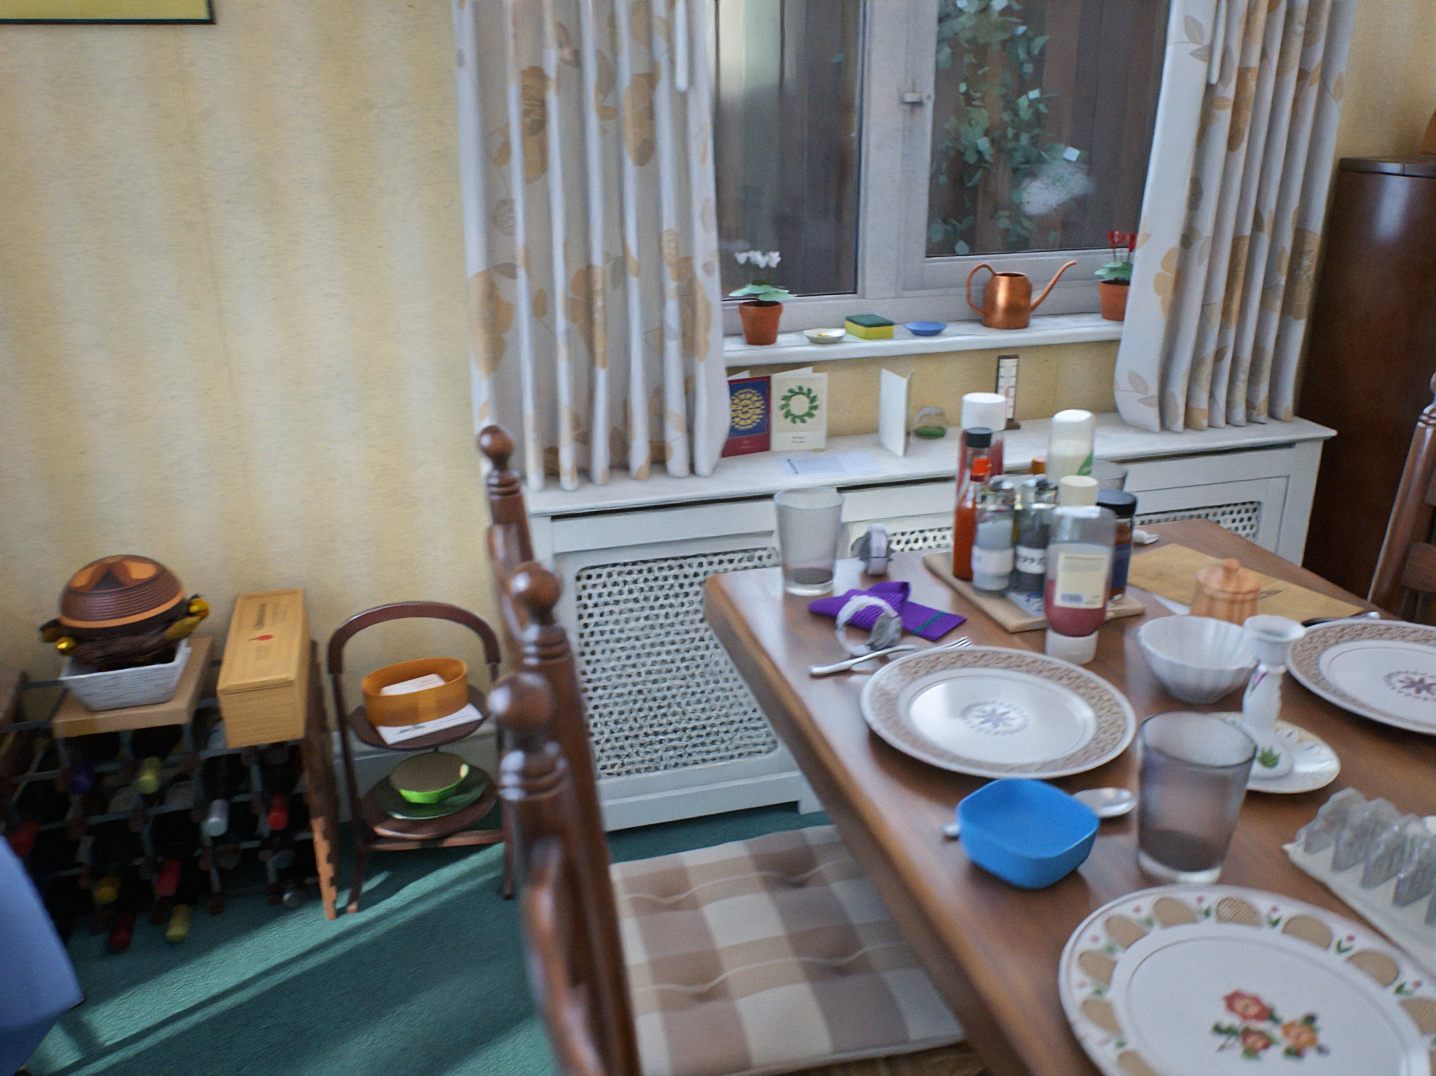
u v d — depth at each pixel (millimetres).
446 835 2223
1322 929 883
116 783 2224
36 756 2123
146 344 2002
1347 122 2452
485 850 2281
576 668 895
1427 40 2436
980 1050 876
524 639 878
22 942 1370
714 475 2158
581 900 751
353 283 2054
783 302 2422
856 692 1274
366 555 2224
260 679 1833
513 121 1870
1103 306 2514
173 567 2139
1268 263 2364
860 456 2257
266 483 2131
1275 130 2236
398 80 1965
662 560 2307
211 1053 1809
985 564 1451
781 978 1199
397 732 2044
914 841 1024
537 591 856
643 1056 1113
